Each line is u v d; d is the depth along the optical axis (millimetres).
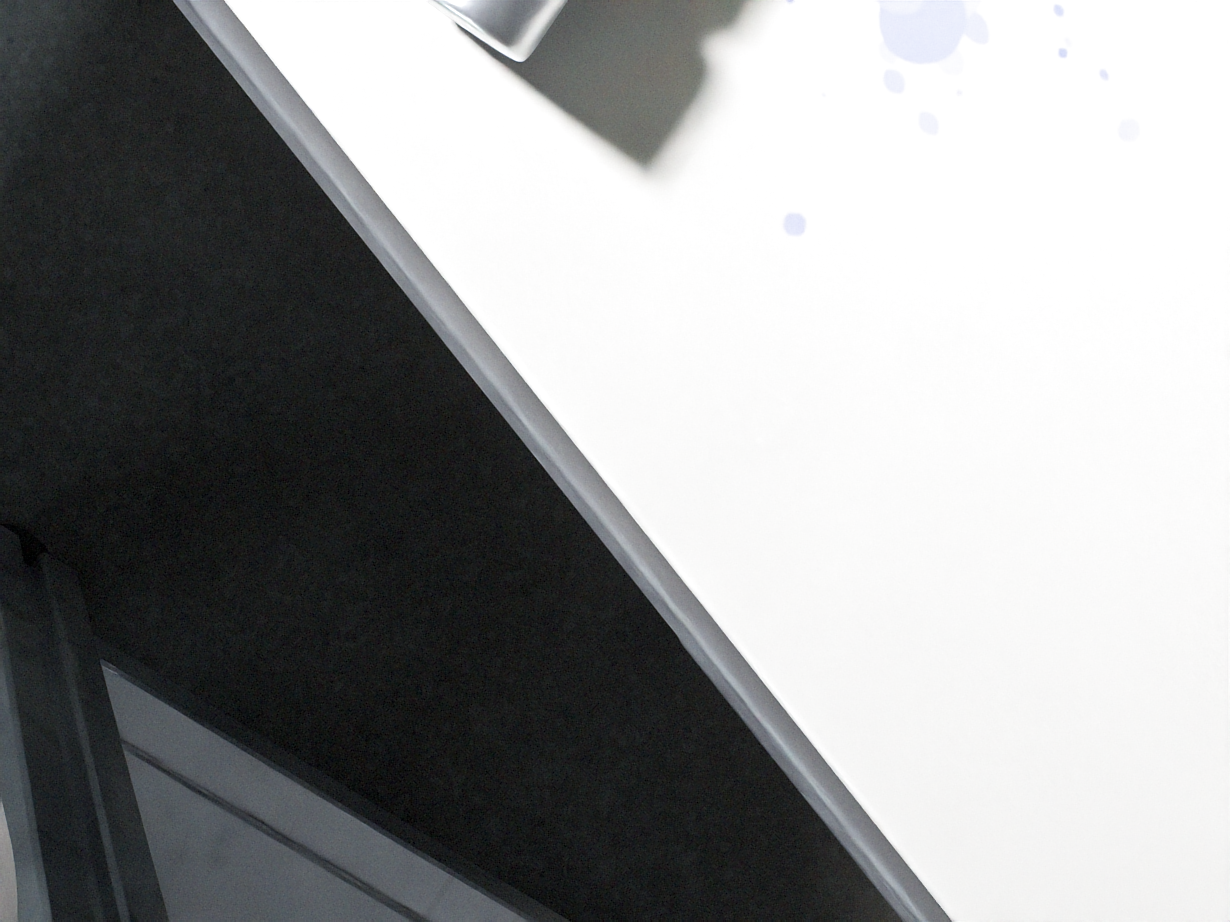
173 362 1273
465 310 350
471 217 348
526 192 348
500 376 352
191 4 340
